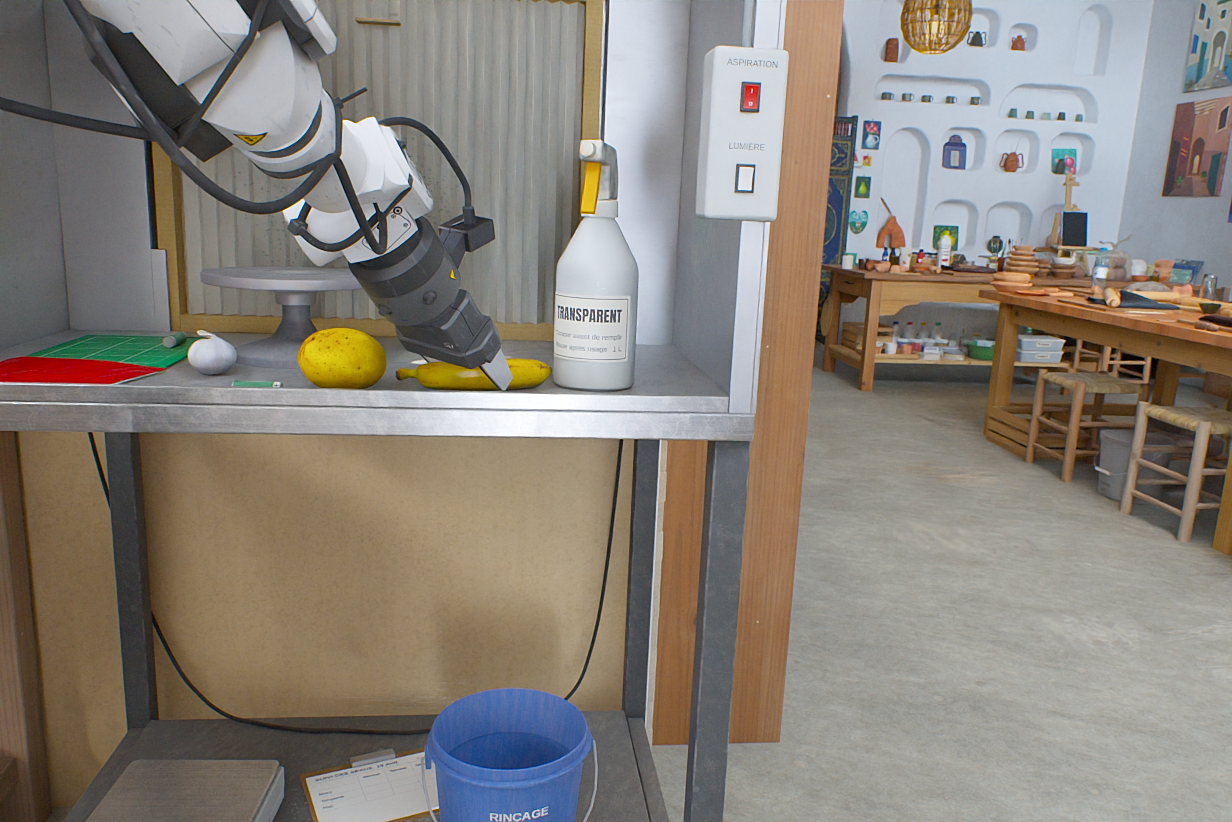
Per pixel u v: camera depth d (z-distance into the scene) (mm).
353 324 1440
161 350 1222
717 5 1205
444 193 1428
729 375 1108
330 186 728
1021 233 7897
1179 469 4527
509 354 1333
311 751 1564
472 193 1428
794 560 1956
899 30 7481
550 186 1449
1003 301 4756
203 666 1707
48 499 1612
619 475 1683
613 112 1405
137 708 1630
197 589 1675
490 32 1382
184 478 1630
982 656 2493
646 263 1459
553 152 1433
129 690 1622
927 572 3069
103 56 490
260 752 1555
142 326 1396
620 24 1379
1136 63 7580
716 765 1110
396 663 1748
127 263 1375
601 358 1081
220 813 1290
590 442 1697
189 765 1394
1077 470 4428
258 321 1423
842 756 2004
